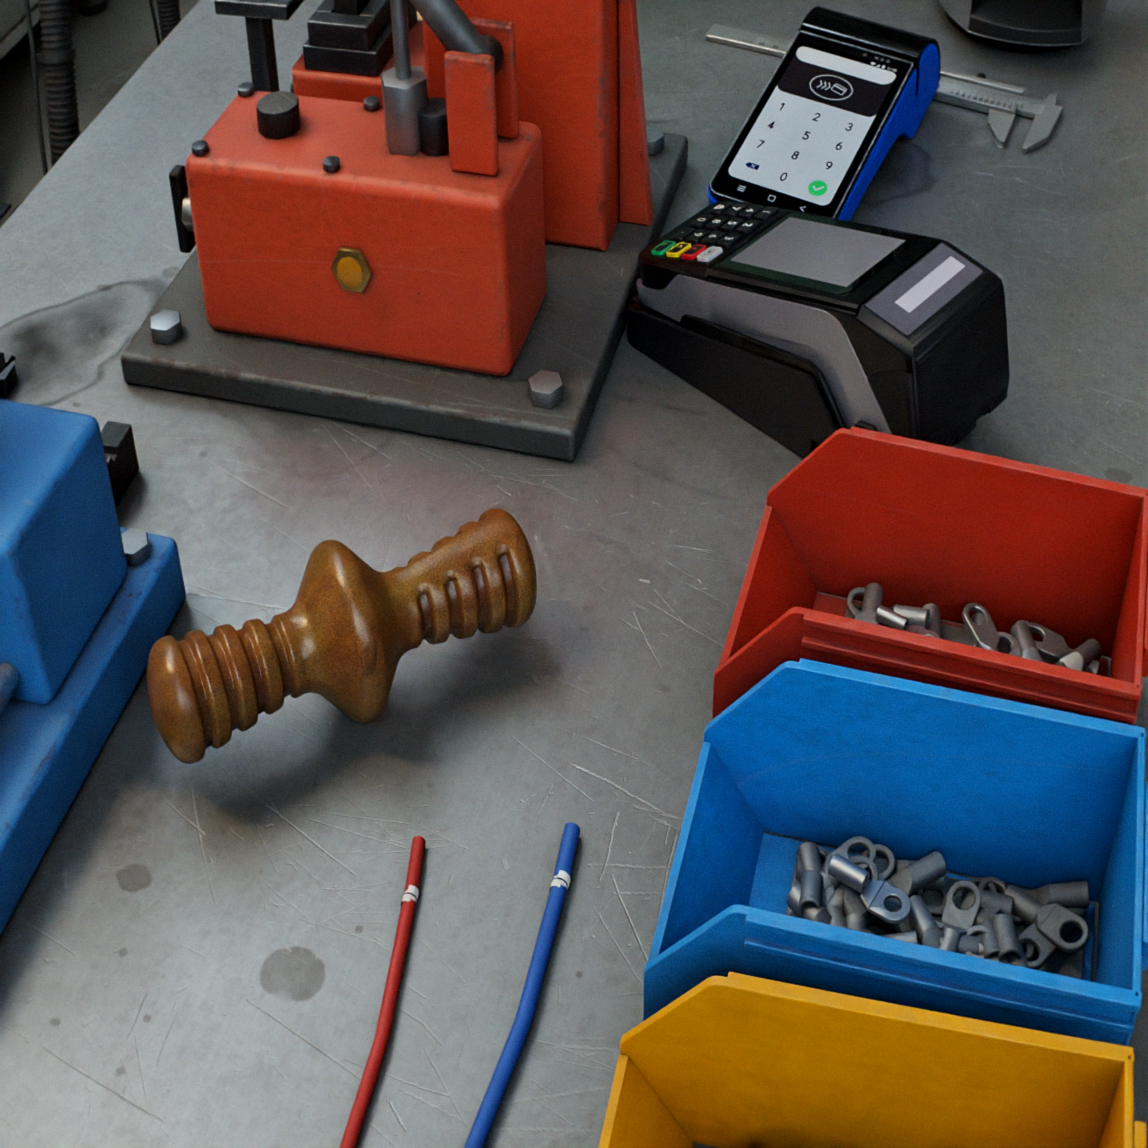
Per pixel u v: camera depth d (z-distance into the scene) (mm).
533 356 816
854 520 692
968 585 691
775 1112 521
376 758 662
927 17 1108
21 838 607
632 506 764
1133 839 531
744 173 927
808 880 594
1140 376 827
